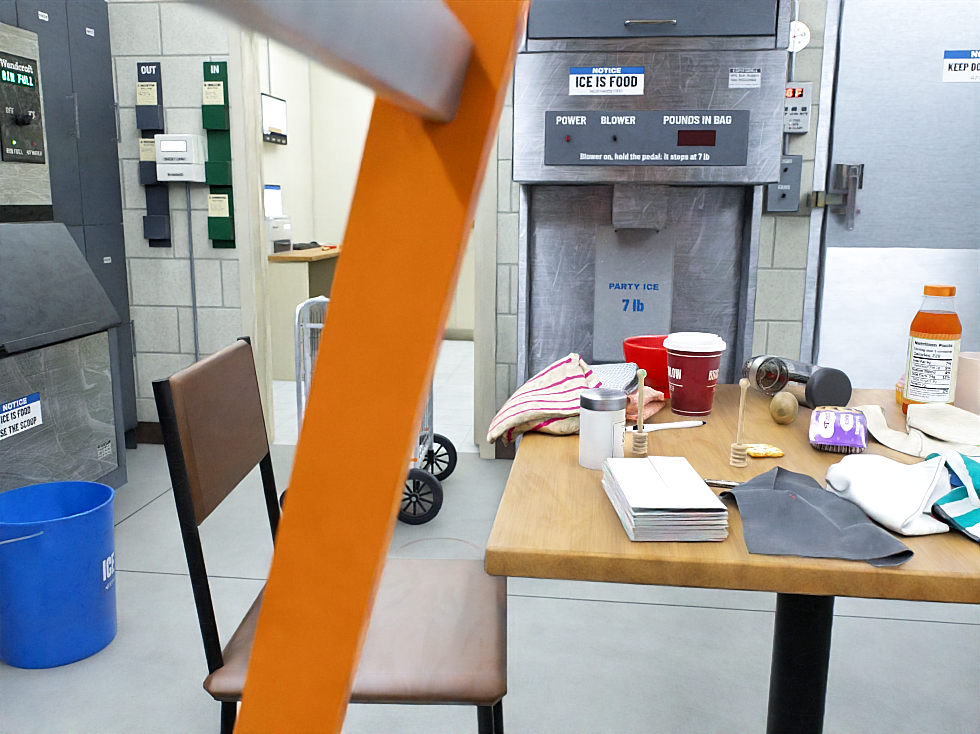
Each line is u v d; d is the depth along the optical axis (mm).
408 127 283
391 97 220
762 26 2448
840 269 3240
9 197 2437
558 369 1270
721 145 2528
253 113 3500
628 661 2011
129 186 3558
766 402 1404
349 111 6907
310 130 6969
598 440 1034
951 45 3054
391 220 291
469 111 279
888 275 3223
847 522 855
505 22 271
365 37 168
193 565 1094
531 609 2263
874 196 3179
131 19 3428
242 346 1346
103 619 2031
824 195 3160
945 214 3161
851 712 1816
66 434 2440
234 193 3509
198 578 1098
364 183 289
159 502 3036
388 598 1325
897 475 953
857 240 3215
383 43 180
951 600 762
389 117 283
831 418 1131
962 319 3220
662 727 1759
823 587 774
